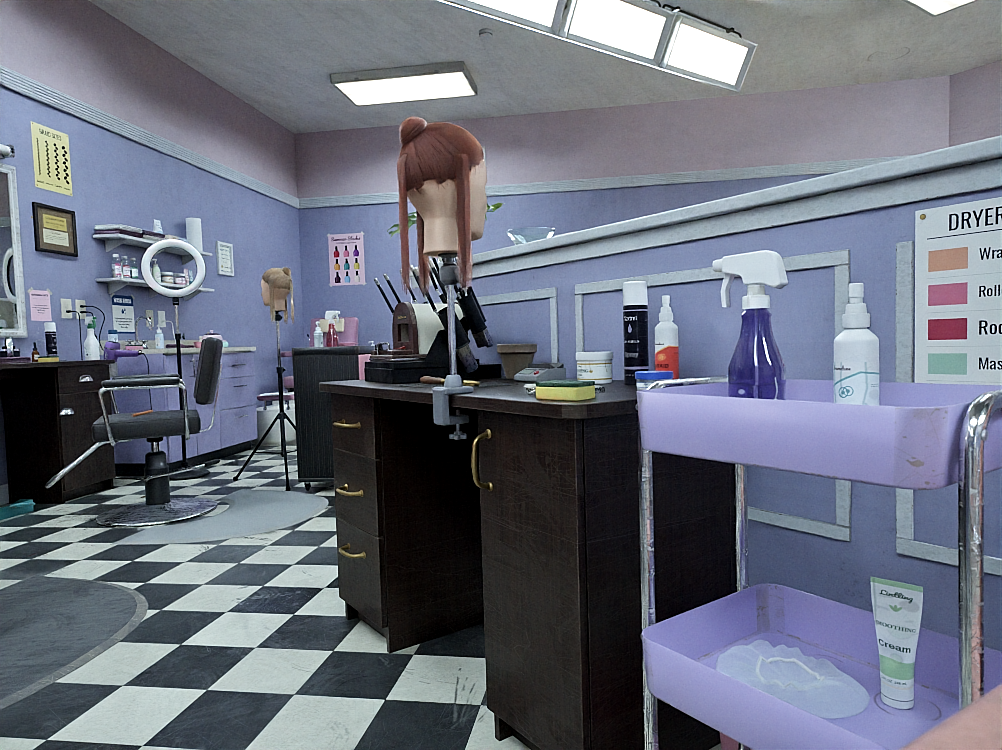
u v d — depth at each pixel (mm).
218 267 6166
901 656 823
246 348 5621
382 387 1746
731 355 1478
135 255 5123
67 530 3333
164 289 4561
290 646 1956
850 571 1292
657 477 1300
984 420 596
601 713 1228
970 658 603
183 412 3402
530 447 1282
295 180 7744
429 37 5421
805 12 5215
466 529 2028
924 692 863
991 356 1087
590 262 1820
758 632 1041
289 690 1707
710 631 978
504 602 1381
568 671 1227
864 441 632
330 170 7700
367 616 1950
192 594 2400
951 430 607
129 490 4247
